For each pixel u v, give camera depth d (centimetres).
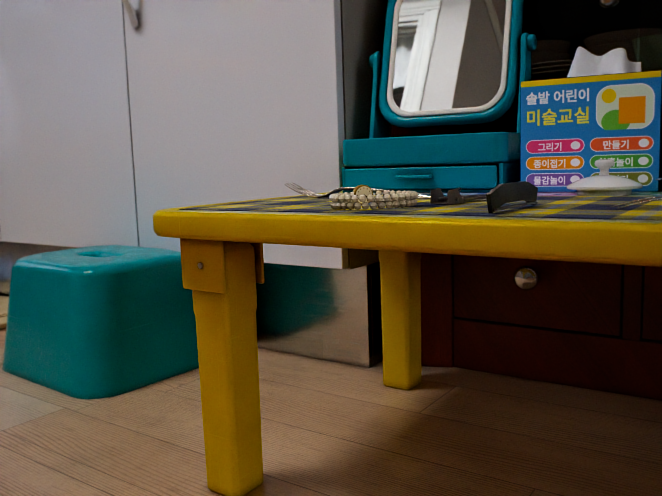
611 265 82.6
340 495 61.3
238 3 95.7
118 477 66.2
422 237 42.2
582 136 66.9
